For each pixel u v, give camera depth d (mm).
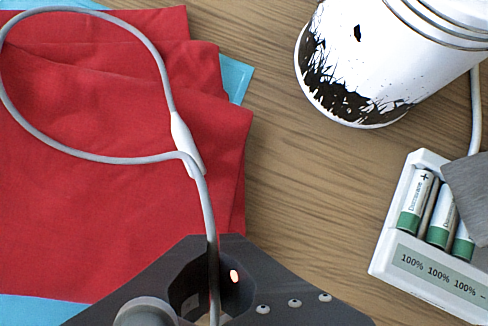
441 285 298
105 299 134
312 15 326
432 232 312
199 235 188
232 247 173
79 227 269
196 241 181
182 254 167
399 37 233
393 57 248
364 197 328
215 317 191
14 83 278
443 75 256
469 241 311
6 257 255
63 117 285
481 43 220
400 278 295
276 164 323
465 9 199
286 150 327
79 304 275
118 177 282
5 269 253
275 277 146
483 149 357
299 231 313
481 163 333
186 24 328
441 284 299
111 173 282
